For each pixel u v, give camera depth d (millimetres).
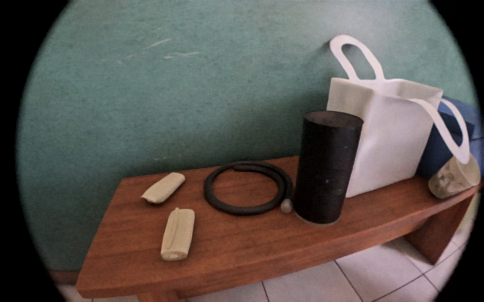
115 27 410
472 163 391
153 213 419
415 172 554
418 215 413
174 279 294
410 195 465
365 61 603
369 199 458
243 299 672
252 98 563
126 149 531
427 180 519
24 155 453
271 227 388
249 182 524
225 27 472
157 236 364
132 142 528
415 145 473
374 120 388
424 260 761
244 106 567
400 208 425
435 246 724
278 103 589
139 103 493
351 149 321
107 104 473
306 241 357
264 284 722
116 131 505
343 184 351
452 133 440
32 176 483
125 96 477
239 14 467
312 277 742
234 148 613
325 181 345
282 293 689
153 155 558
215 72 510
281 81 564
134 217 406
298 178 390
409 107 418
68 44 393
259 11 474
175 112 526
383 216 406
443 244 687
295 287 708
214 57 495
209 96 531
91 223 593
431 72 691
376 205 438
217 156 610
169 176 499
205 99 532
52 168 493
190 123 548
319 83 595
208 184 487
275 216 414
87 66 426
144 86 480
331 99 455
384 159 458
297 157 650
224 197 469
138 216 410
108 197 573
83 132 482
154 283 287
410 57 639
